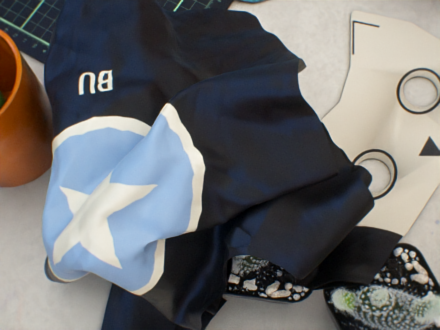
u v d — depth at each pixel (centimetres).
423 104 47.1
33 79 41.5
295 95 31.6
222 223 34.3
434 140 45.8
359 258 35.3
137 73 36.8
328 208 32.5
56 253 33.7
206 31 42.5
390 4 50.2
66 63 38.6
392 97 47.2
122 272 32.5
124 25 37.6
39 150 44.4
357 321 36.7
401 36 48.9
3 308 43.7
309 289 36.5
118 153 35.2
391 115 46.7
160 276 34.1
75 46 38.4
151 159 32.0
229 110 33.1
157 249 33.9
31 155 43.9
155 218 32.3
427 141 45.8
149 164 32.0
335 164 32.5
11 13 51.5
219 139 33.5
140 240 32.3
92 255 32.1
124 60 37.1
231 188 33.3
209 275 37.1
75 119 35.4
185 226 33.0
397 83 47.5
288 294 37.2
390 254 37.9
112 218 32.3
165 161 32.2
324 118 46.9
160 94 36.1
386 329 35.0
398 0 50.3
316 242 32.0
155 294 34.9
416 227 44.0
